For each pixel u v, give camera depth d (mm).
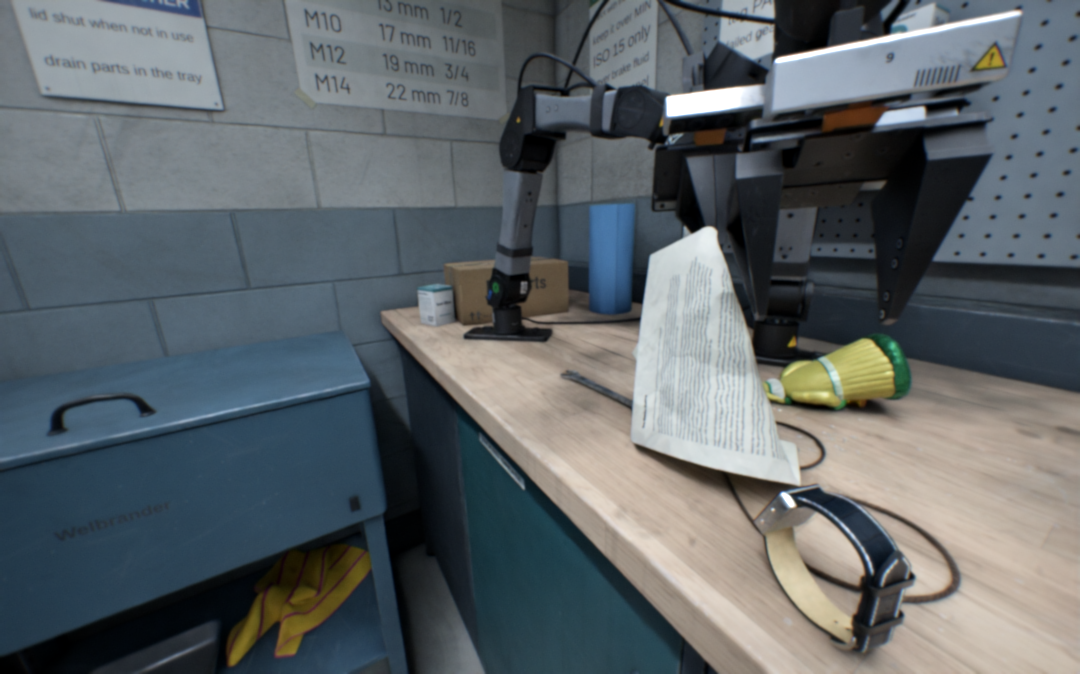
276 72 960
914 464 374
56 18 769
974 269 573
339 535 1286
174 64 865
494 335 835
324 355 871
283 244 1041
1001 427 430
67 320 867
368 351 1210
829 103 194
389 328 1090
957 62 172
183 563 629
